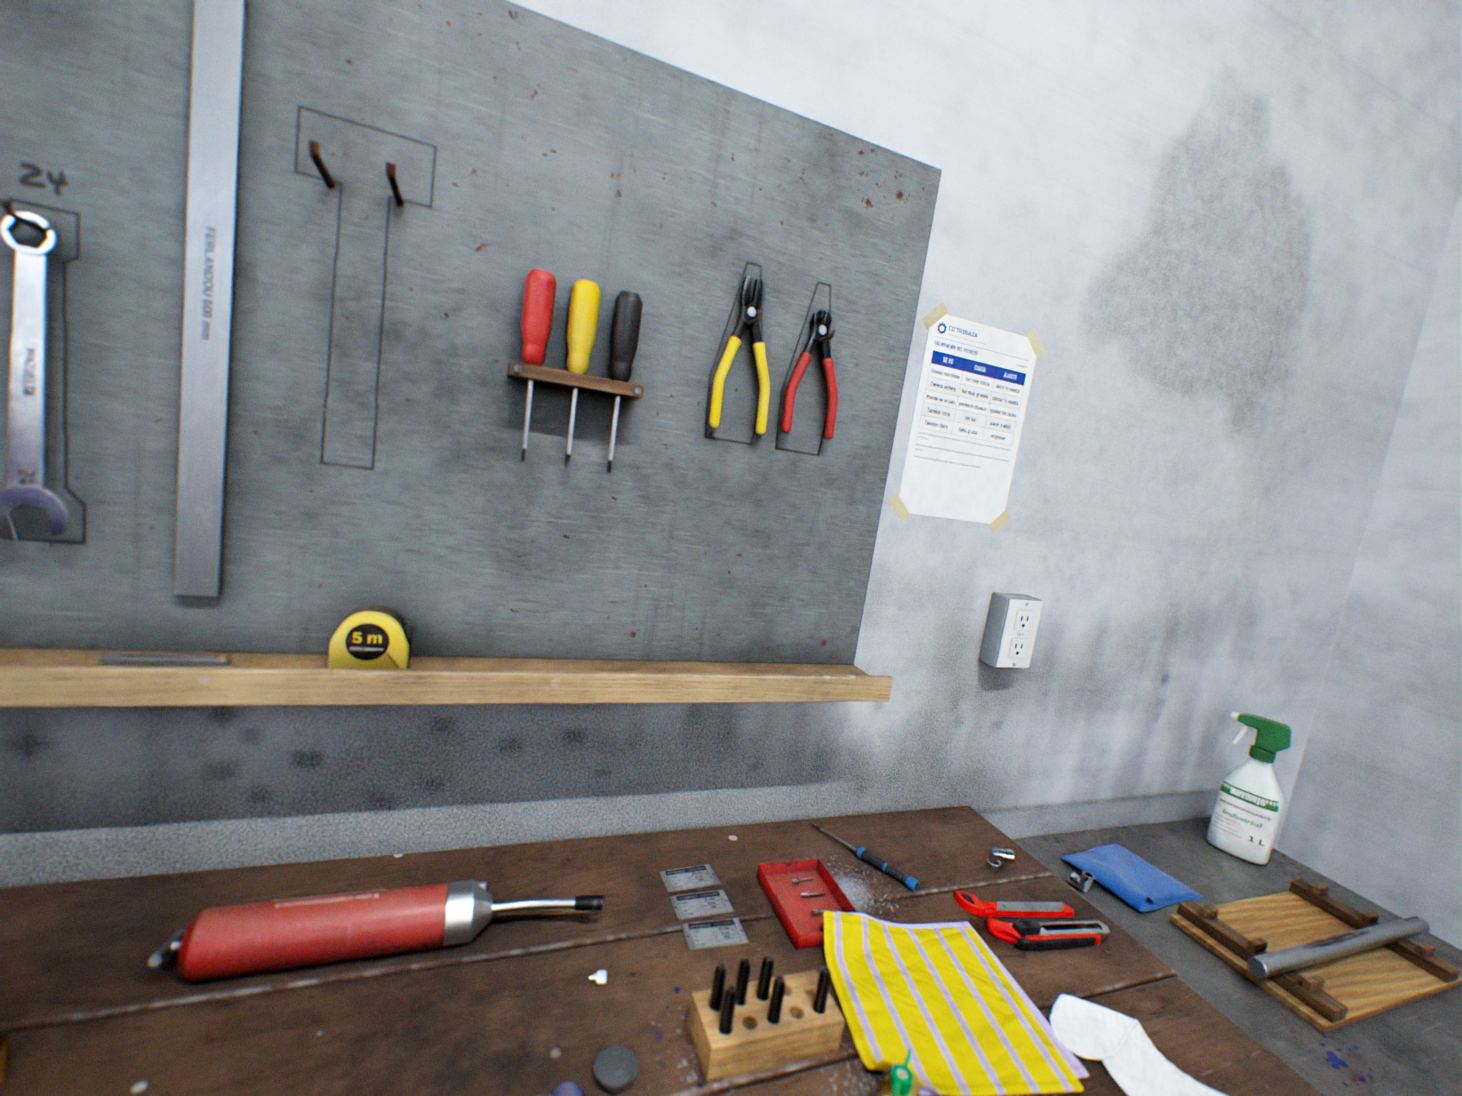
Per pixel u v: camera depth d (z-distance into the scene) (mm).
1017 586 1118
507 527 765
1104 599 1203
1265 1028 842
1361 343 1348
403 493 719
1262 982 914
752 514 878
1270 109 1134
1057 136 983
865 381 905
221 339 626
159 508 642
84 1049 520
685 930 746
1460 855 1295
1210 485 1255
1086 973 777
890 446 939
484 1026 591
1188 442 1210
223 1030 552
